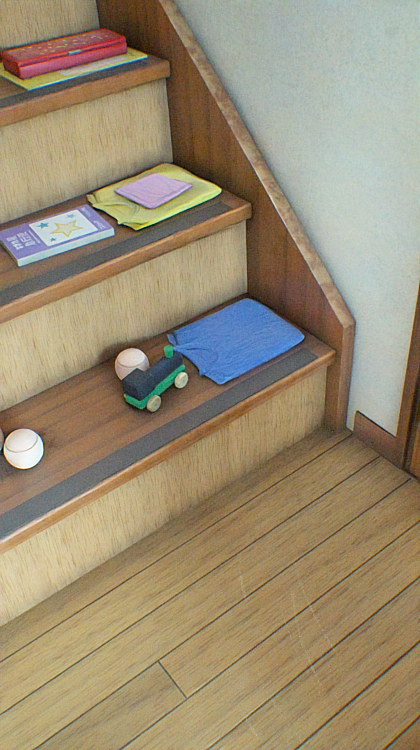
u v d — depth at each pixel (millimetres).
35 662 1102
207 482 1309
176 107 1398
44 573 1154
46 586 1173
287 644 1102
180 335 1358
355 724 1004
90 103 1316
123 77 1307
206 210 1317
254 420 1304
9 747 1006
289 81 1164
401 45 963
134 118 1388
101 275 1201
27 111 1228
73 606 1174
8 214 1325
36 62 1299
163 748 994
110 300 1268
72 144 1335
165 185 1363
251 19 1173
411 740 983
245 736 1000
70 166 1354
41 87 1274
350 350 1320
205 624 1136
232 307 1409
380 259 1171
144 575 1212
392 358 1251
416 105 985
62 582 1194
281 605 1154
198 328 1370
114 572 1220
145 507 1232
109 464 1128
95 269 1189
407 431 1293
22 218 1338
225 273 1412
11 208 1323
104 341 1306
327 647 1095
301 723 1010
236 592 1177
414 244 1097
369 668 1065
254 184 1303
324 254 1279
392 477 1345
